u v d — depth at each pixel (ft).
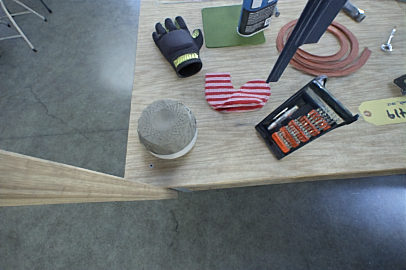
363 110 1.187
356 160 1.058
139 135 0.922
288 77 1.319
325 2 0.367
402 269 3.157
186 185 1.035
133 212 3.680
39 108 4.792
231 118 1.196
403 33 1.459
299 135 0.922
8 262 3.395
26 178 0.236
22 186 0.230
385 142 1.097
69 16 6.315
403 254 3.256
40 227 3.628
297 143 0.945
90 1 6.630
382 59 1.356
